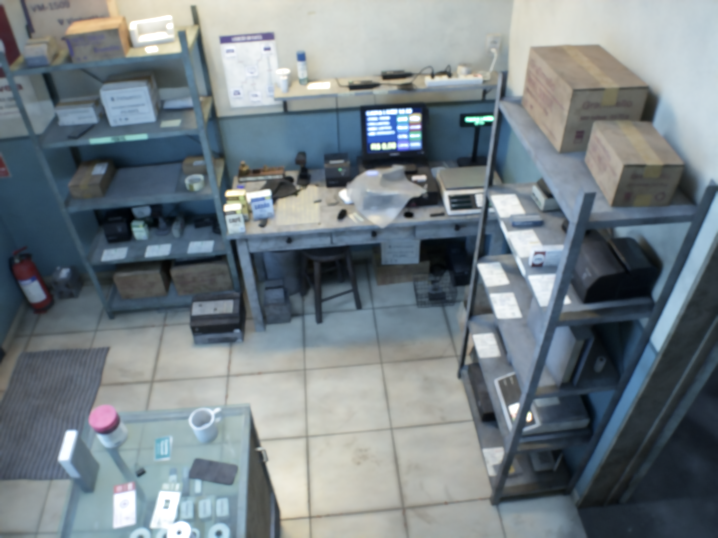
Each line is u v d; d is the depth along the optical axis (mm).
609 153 1565
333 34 2955
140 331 3552
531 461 2708
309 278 3554
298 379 3254
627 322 2057
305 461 2864
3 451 2893
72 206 3037
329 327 3549
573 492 2643
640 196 1547
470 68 2998
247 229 3002
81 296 3801
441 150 3499
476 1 2901
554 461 2685
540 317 2174
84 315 3665
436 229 3131
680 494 2649
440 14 2933
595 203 1585
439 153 3512
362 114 3056
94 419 1806
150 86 2837
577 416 2326
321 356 3378
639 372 1991
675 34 1596
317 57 3031
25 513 2640
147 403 3141
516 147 3118
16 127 3099
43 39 2493
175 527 1585
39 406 3117
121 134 2799
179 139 3274
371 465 2841
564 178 1683
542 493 2697
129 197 3083
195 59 2967
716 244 1518
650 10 1707
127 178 3231
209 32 2879
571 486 2618
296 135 3336
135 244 3412
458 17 2952
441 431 2978
